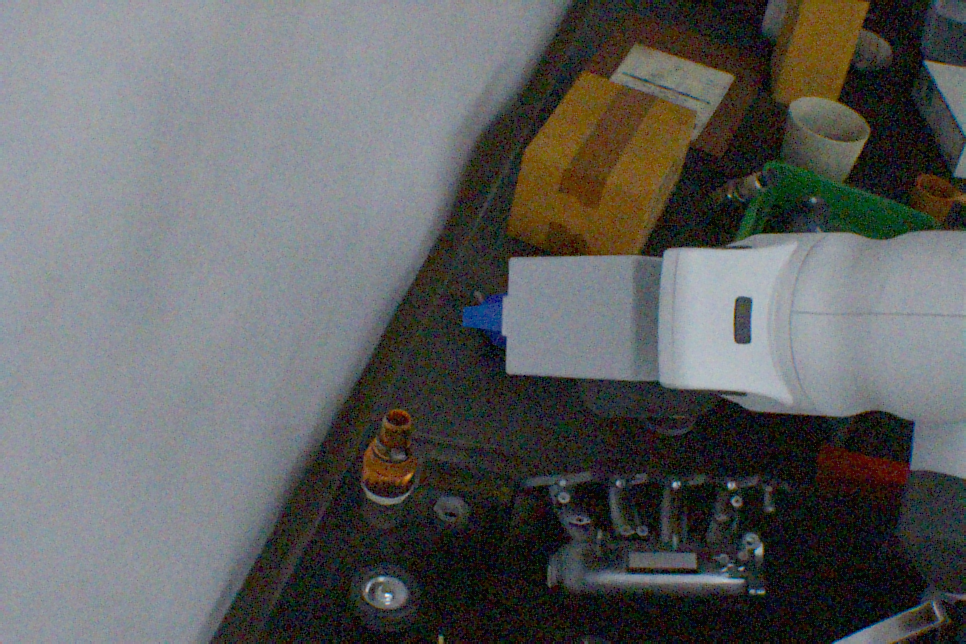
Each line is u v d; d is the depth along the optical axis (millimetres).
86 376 823
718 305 668
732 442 1538
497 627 1302
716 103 2068
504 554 1370
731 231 1837
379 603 1254
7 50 607
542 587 1346
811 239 694
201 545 1183
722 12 2311
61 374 785
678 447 1519
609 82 1829
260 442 1275
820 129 2006
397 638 1274
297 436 1411
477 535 1383
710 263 666
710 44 2210
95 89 712
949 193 1934
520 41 1983
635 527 1355
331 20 1079
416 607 1252
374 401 1761
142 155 803
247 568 1371
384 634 1275
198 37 827
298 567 1317
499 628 1301
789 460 1531
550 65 2361
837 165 1929
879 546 1397
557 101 2008
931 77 2134
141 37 747
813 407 691
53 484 820
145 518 1013
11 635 818
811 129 2007
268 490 1360
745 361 676
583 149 1698
